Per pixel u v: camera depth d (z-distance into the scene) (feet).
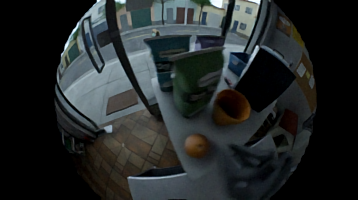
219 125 1.126
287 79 0.617
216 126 1.115
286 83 0.655
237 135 1.035
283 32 1.473
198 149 0.712
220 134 1.045
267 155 0.202
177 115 1.187
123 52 1.281
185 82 0.598
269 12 1.179
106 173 1.642
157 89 1.472
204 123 1.136
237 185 0.201
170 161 2.496
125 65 1.501
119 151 2.411
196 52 0.564
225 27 1.778
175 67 0.582
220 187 0.890
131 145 2.657
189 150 0.734
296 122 1.719
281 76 0.671
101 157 2.006
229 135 1.036
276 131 2.415
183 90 0.675
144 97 2.518
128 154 2.424
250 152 0.283
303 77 1.299
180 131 1.047
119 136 2.778
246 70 0.976
